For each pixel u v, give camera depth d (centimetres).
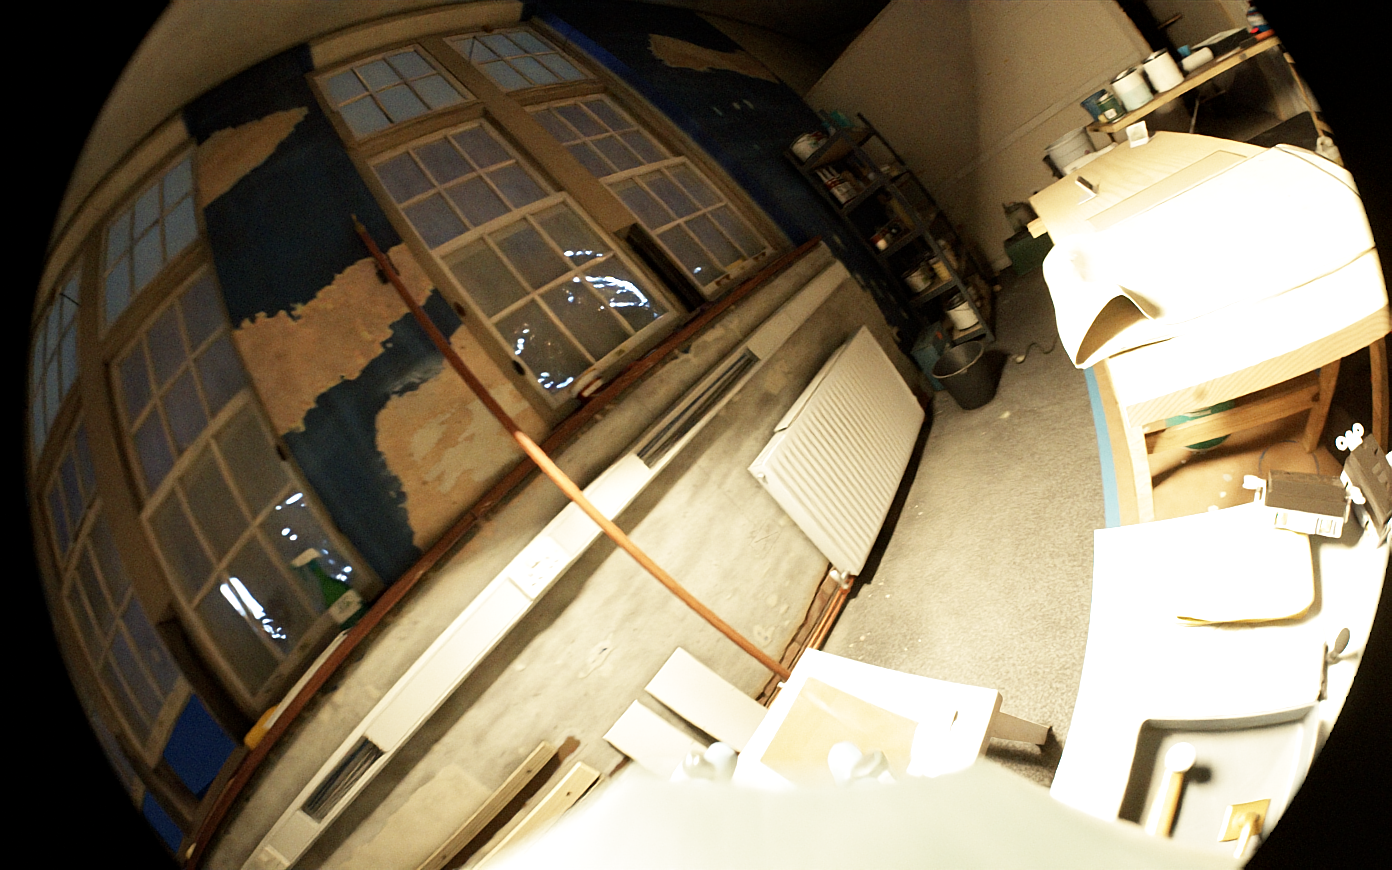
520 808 60.2
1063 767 10.7
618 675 85.6
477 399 86.3
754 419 129.0
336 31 63.9
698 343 125.5
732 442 122.1
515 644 75.8
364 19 71.0
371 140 89.3
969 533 108.6
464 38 122.1
